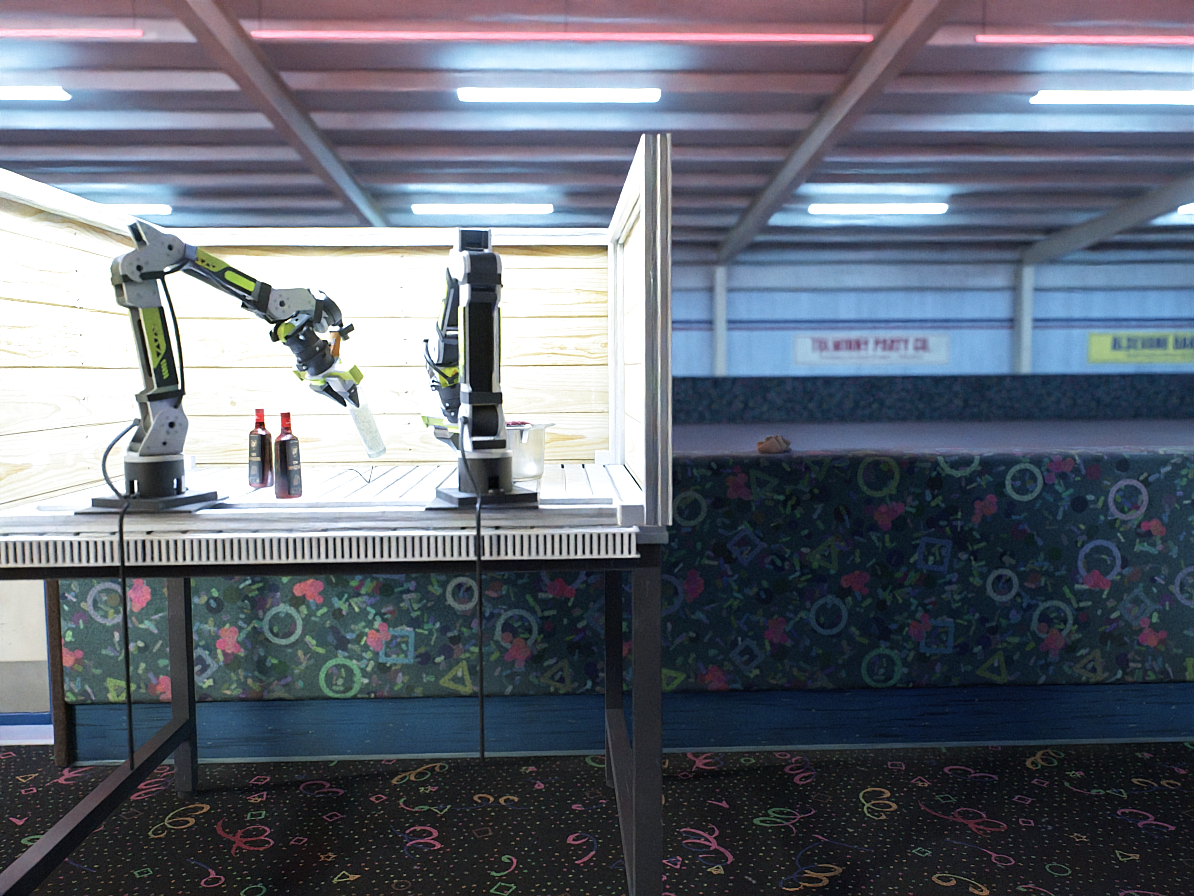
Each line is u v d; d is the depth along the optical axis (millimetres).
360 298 2660
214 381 2660
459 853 2371
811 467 2911
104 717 2910
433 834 2469
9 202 1919
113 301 2365
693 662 2943
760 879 2241
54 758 2974
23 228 1968
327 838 2452
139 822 2547
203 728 2924
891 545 2939
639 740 1675
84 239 2223
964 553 2950
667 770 2853
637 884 1694
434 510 1630
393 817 2565
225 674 2890
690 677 2947
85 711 2906
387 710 2942
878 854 2352
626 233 2456
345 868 2303
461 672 2918
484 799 2669
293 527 1622
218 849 2399
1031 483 2942
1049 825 2495
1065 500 2950
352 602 2888
